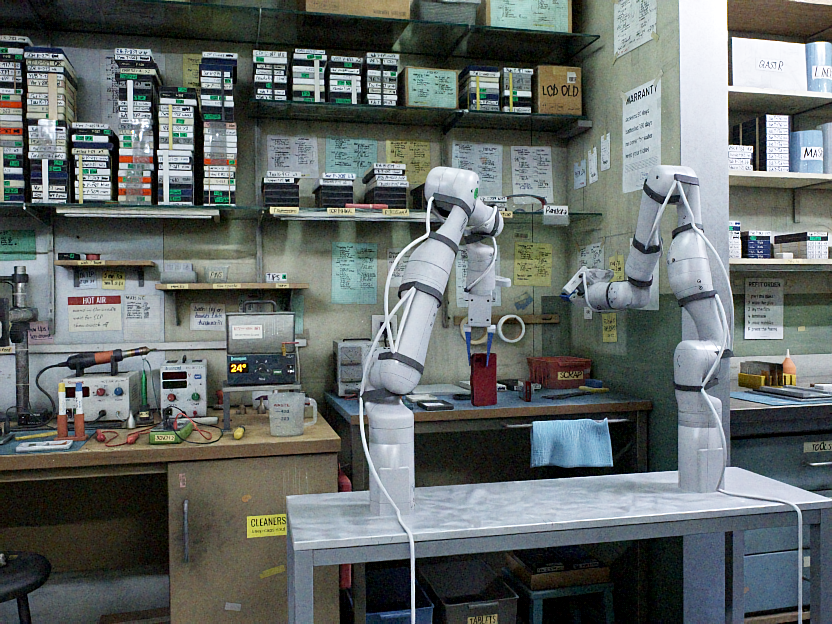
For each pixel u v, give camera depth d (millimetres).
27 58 2040
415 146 2542
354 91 2284
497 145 2612
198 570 1765
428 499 1632
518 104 2406
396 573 2417
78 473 1723
